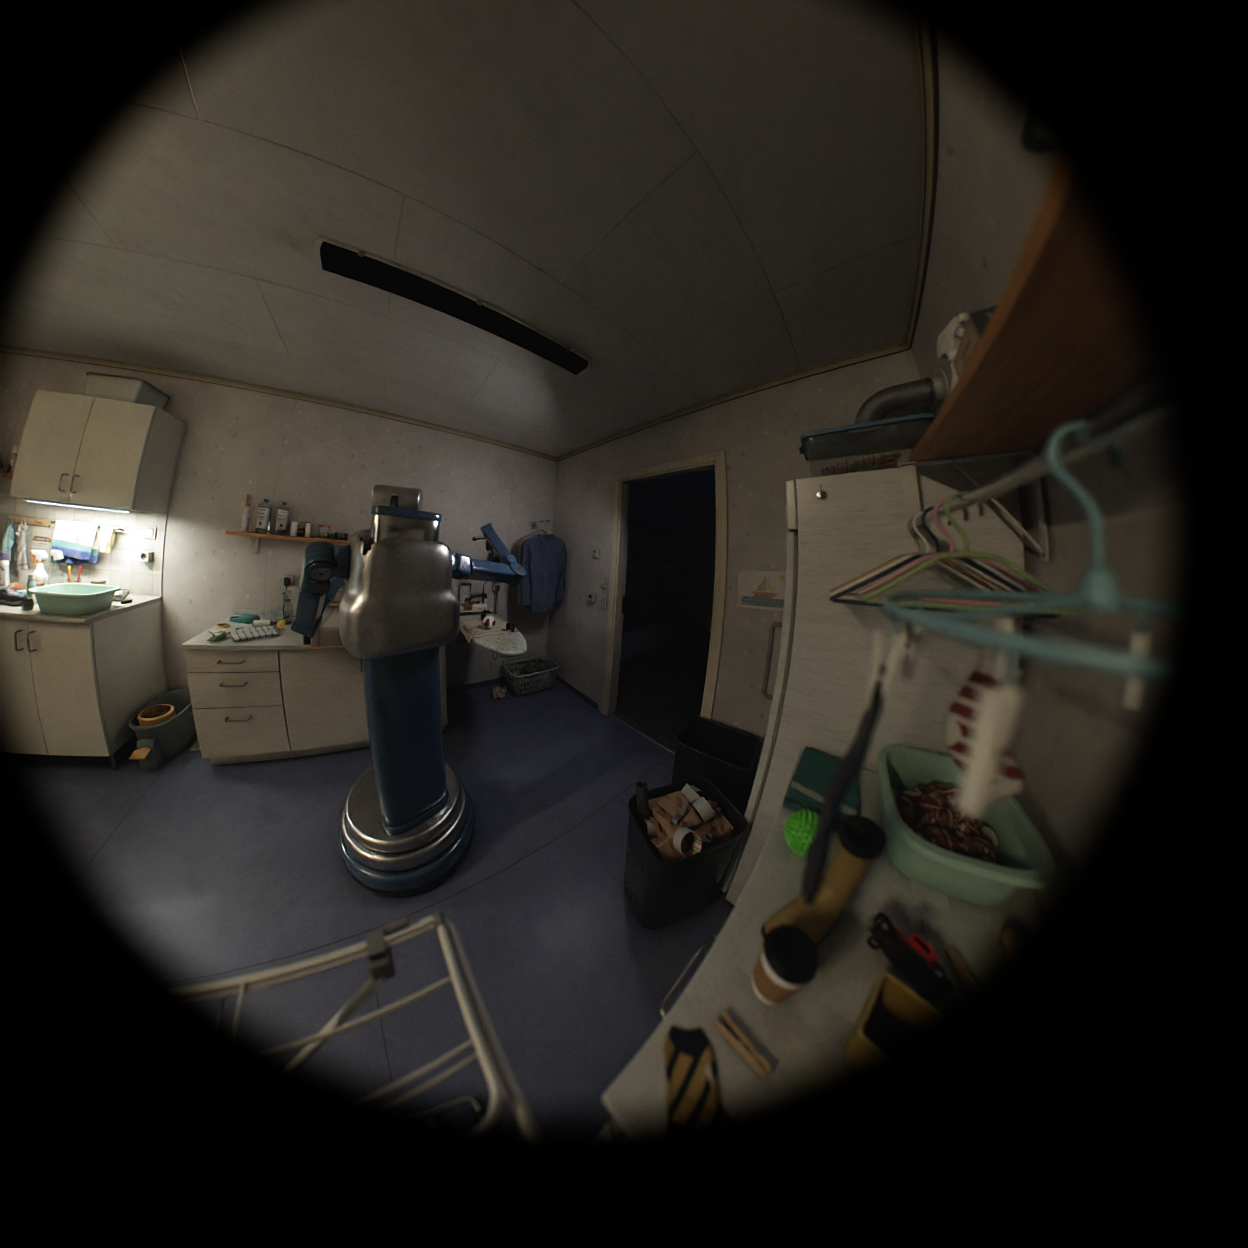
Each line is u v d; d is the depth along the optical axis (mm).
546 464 2864
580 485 2571
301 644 1048
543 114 310
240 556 1186
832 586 587
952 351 263
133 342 525
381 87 201
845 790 134
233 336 781
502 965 357
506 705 2013
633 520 3788
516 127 335
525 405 1807
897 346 730
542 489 2821
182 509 941
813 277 613
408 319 959
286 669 989
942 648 353
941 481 391
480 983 297
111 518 625
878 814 279
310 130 230
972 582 324
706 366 1232
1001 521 284
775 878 234
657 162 403
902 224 337
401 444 1938
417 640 748
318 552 706
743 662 1236
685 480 3529
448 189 467
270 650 951
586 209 549
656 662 3064
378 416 1814
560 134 354
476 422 2090
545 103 287
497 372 1415
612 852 811
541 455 2811
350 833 585
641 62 201
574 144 377
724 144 330
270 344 913
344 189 396
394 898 492
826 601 594
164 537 857
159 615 793
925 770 287
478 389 1593
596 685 2100
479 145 367
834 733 500
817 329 823
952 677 323
